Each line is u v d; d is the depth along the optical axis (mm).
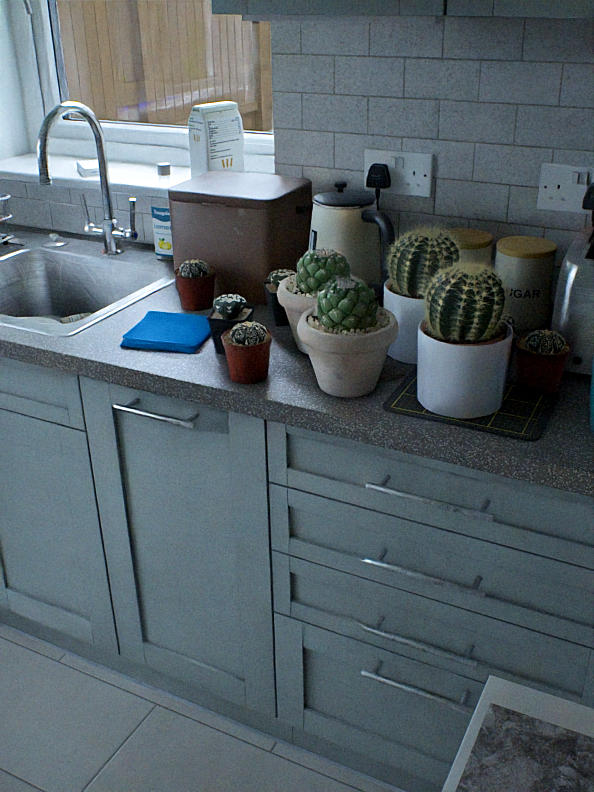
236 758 1814
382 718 1579
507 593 1328
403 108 1665
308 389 1360
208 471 1525
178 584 1697
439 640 1434
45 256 2074
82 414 1609
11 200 2261
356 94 1698
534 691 1059
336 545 1454
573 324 1332
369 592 1453
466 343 1216
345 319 1266
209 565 1629
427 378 1256
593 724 1011
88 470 1669
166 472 1578
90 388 1569
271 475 1447
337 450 1368
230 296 1471
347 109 1720
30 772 1790
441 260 1362
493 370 1223
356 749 1639
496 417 1258
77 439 1646
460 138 1638
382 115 1691
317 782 1757
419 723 1539
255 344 1349
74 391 1593
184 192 1671
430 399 1266
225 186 1703
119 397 1543
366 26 1633
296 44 1713
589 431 1222
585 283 1301
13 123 2330
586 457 1158
